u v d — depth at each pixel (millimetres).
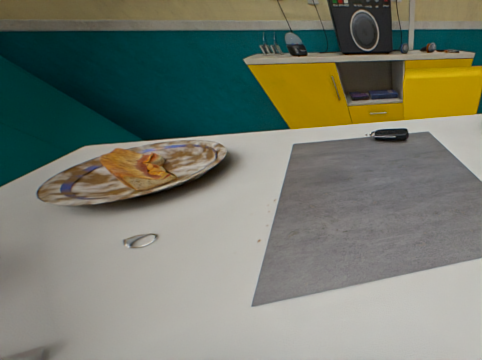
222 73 1238
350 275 124
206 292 117
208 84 1276
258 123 1593
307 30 1136
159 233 152
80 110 990
